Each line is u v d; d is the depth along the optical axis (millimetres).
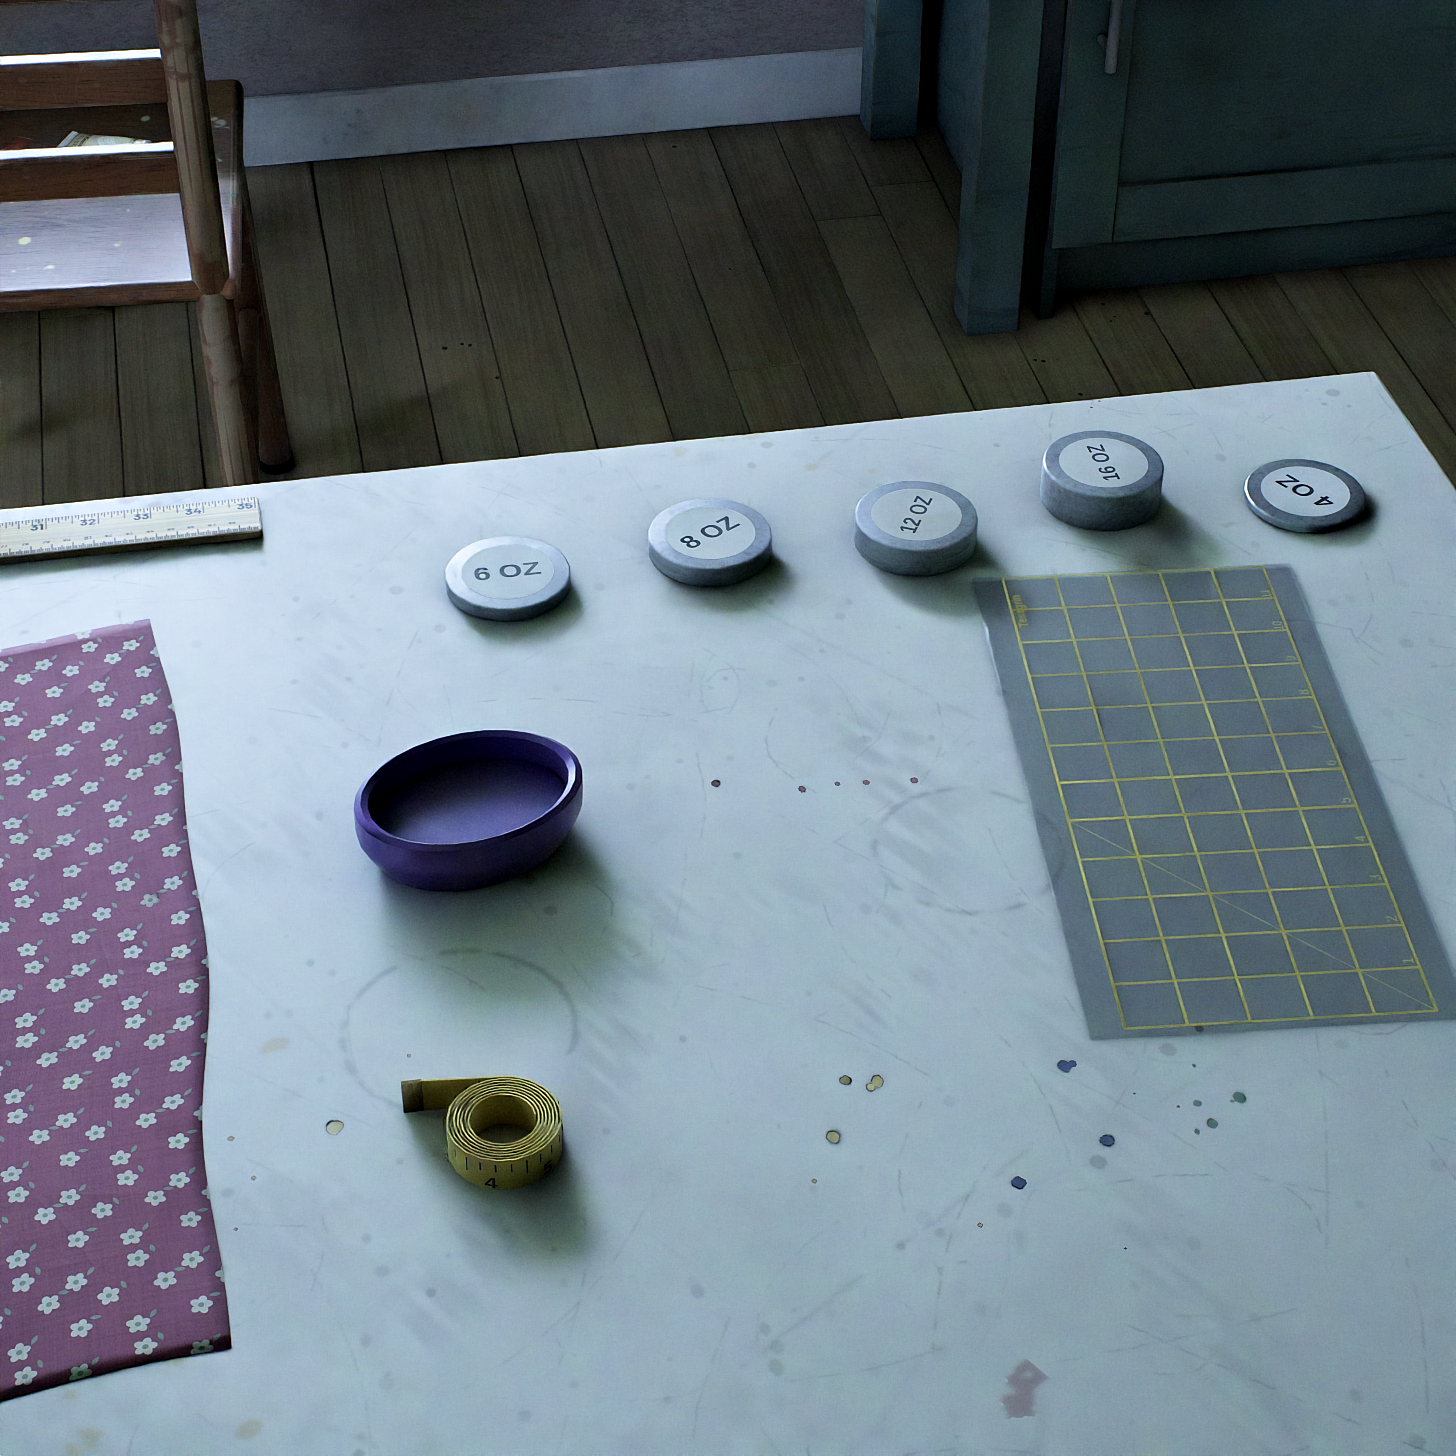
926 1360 1038
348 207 3515
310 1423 1015
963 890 1231
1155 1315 1054
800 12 3617
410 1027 1166
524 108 3611
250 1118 1127
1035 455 1488
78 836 1254
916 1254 1076
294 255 3425
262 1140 1118
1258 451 1492
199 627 1370
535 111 3616
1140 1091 1141
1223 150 3217
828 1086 1142
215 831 1257
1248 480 1463
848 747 1305
